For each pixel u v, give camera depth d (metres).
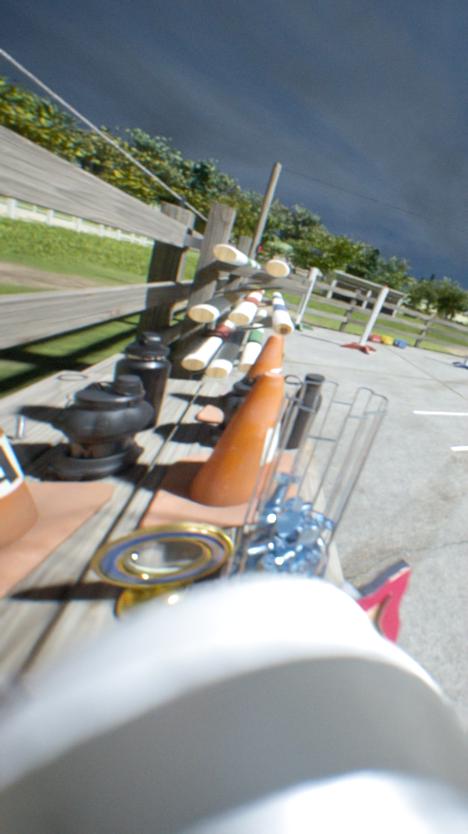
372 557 0.932
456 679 0.674
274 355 0.676
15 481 0.289
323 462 1.364
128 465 0.426
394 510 1.179
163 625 0.050
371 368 3.610
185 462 0.478
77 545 0.319
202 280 1.407
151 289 1.124
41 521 0.325
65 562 0.300
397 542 1.021
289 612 0.055
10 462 0.282
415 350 6.819
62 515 0.338
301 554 0.315
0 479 0.273
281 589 0.063
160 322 1.522
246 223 46.971
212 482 0.404
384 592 0.226
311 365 2.953
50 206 0.535
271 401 0.406
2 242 4.571
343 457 1.455
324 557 0.309
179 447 0.522
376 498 1.220
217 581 0.321
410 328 15.313
